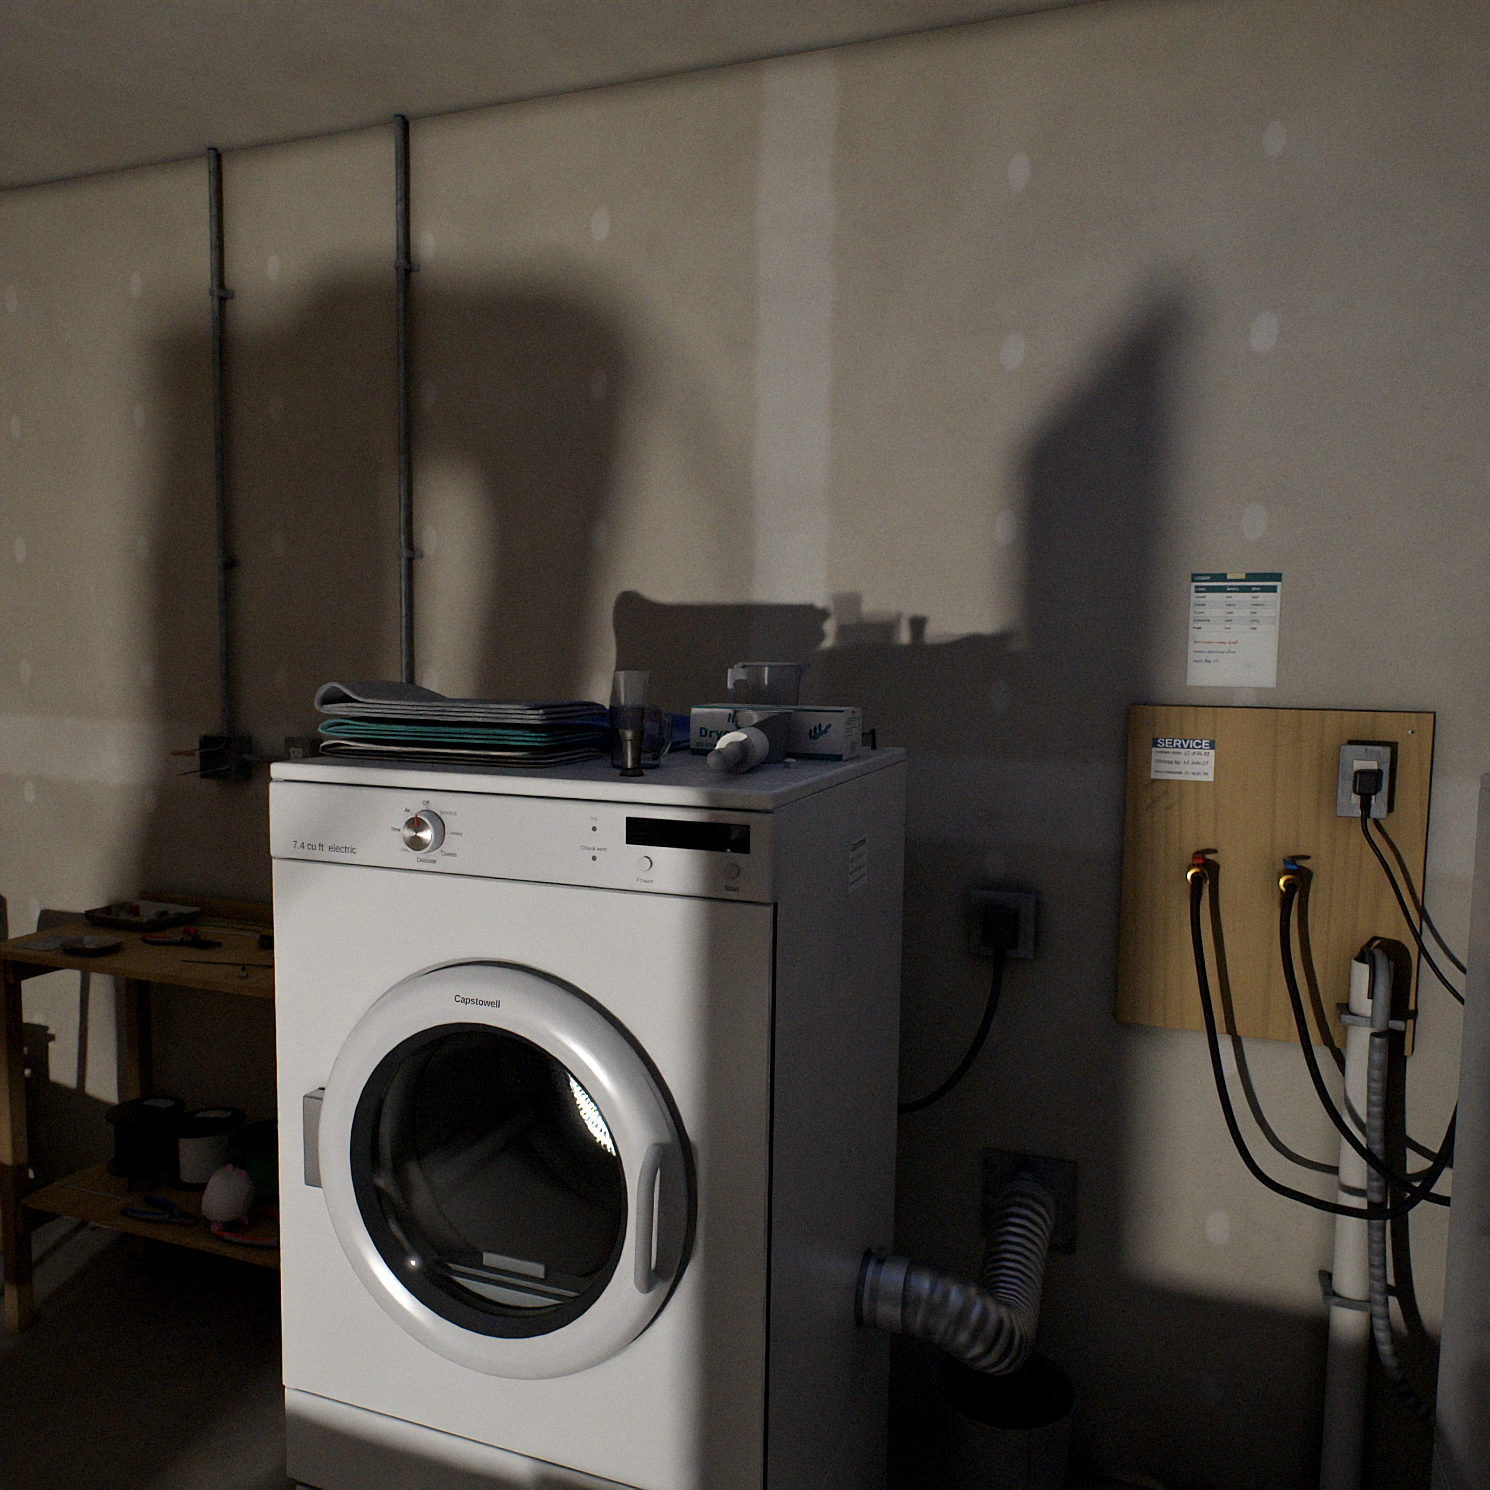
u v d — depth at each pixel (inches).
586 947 52.72
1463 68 69.52
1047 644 80.46
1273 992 76.40
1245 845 76.33
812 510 85.61
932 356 81.73
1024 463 80.09
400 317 95.24
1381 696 73.54
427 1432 58.07
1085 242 77.65
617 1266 51.59
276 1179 98.93
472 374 94.75
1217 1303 79.79
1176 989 78.51
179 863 109.74
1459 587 71.60
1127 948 79.43
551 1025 51.56
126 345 107.26
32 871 116.64
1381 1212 69.04
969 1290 66.58
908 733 84.35
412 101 91.61
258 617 104.28
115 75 88.15
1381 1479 76.98
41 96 91.72
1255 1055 77.74
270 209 100.50
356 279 97.96
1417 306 71.26
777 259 85.11
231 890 107.76
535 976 53.35
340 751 61.06
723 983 50.47
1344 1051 75.82
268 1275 108.31
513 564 94.74
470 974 53.55
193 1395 90.82
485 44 82.81
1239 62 73.65
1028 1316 69.98
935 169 80.70
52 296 109.98
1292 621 74.99
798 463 85.71
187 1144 100.65
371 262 97.32
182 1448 84.81
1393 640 73.07
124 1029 113.85
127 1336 98.43
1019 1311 69.54
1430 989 73.81
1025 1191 80.83
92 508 110.22
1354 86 71.55
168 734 109.02
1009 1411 81.29
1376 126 71.31
